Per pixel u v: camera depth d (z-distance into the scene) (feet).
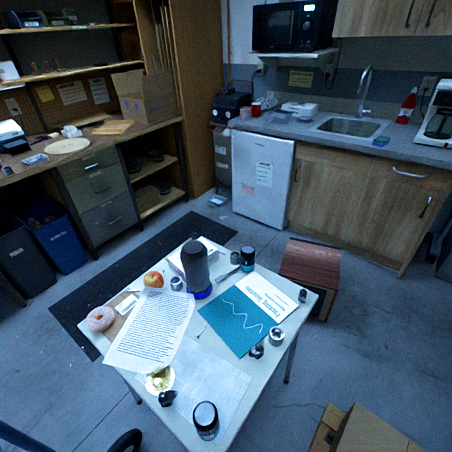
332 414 3.825
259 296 3.048
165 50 7.082
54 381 4.758
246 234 7.746
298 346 5.037
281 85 7.391
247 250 3.224
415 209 5.185
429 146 4.886
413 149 4.817
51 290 6.440
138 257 7.196
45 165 5.245
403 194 5.182
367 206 5.761
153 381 2.376
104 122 7.349
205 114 8.264
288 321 2.808
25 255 5.744
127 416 4.272
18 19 5.202
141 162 7.314
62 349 5.229
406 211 5.309
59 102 6.947
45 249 6.131
